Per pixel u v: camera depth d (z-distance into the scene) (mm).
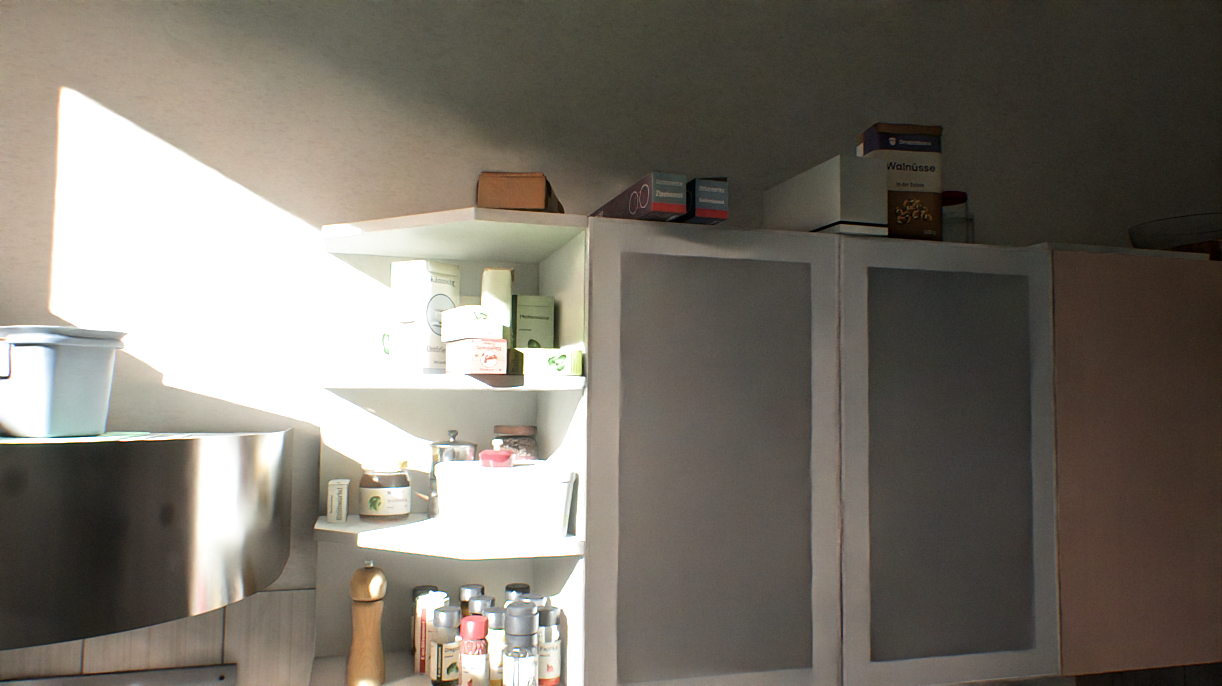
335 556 1408
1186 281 1499
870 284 1324
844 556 1286
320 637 1395
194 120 1406
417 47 1513
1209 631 1472
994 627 1353
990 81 1853
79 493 917
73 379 1101
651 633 1196
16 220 1327
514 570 1488
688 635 1211
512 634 1177
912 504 1324
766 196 1533
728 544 1236
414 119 1505
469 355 1115
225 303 1404
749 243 1270
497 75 1551
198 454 1025
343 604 1407
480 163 1534
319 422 1434
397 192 1490
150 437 1184
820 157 1727
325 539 1259
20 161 1333
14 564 880
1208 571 1478
